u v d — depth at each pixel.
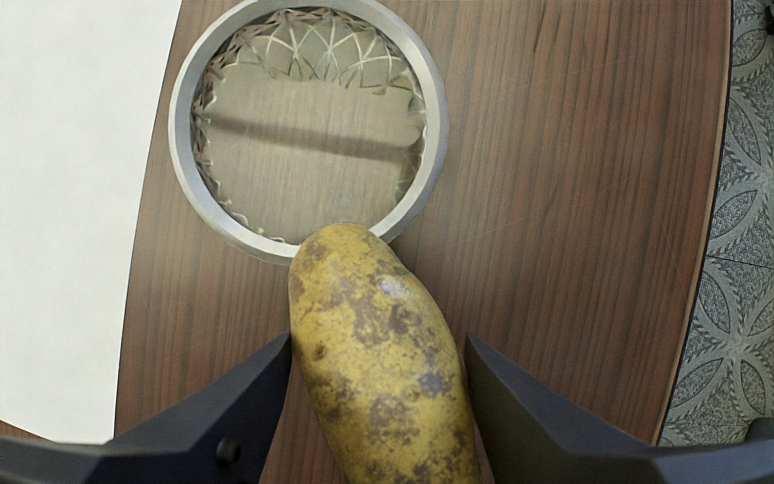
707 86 0.195
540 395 0.086
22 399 0.198
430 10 0.188
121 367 0.198
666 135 0.196
